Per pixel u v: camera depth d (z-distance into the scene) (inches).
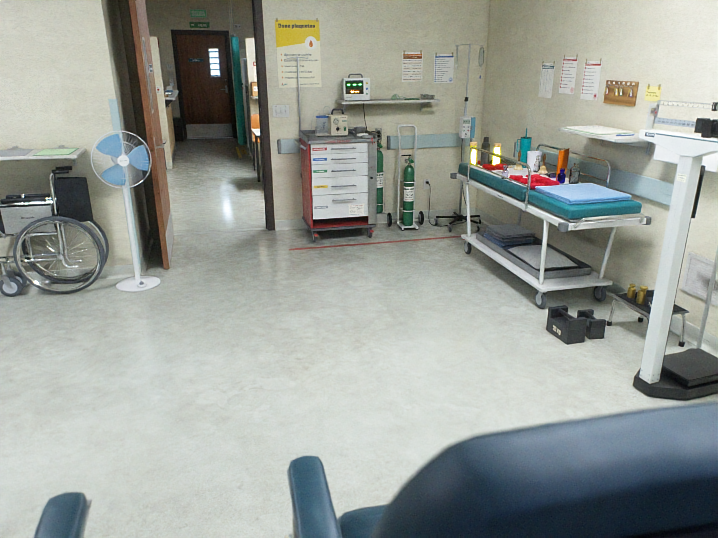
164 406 122.43
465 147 254.94
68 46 169.21
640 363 139.34
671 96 150.36
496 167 199.65
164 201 205.76
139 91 216.54
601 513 25.58
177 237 235.82
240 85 398.74
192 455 107.48
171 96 380.30
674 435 27.49
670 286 118.27
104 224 187.24
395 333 154.09
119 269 192.84
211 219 261.73
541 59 205.03
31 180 178.12
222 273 196.83
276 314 165.54
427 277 193.02
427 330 155.76
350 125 239.50
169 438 112.26
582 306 170.66
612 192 159.90
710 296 137.94
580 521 25.59
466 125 231.68
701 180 113.19
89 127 177.19
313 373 134.77
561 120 196.47
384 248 222.18
